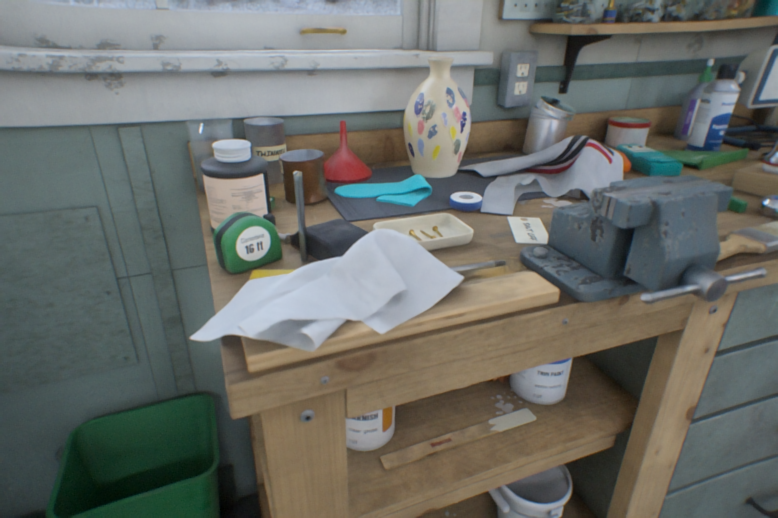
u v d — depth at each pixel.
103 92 0.843
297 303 0.473
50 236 0.914
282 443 0.545
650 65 1.266
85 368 1.041
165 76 0.866
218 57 0.855
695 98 1.239
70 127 0.861
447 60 0.896
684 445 0.900
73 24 0.836
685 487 0.982
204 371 1.156
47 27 0.826
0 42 0.816
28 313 0.956
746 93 1.215
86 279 0.968
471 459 0.834
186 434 1.131
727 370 0.845
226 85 0.907
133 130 0.892
